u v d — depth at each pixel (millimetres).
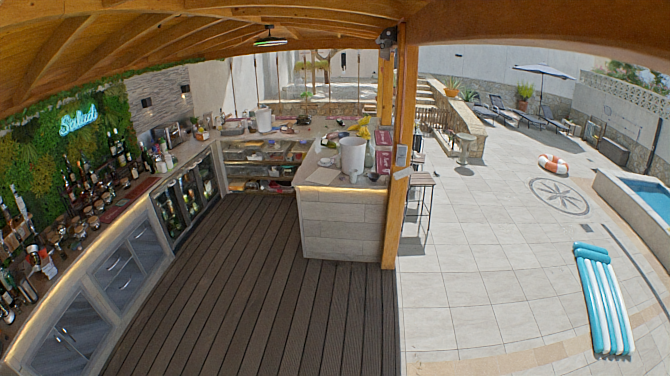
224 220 3380
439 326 1977
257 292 2358
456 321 1998
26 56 761
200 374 1550
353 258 2722
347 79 10325
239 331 1962
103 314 1518
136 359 1517
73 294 1237
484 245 2843
